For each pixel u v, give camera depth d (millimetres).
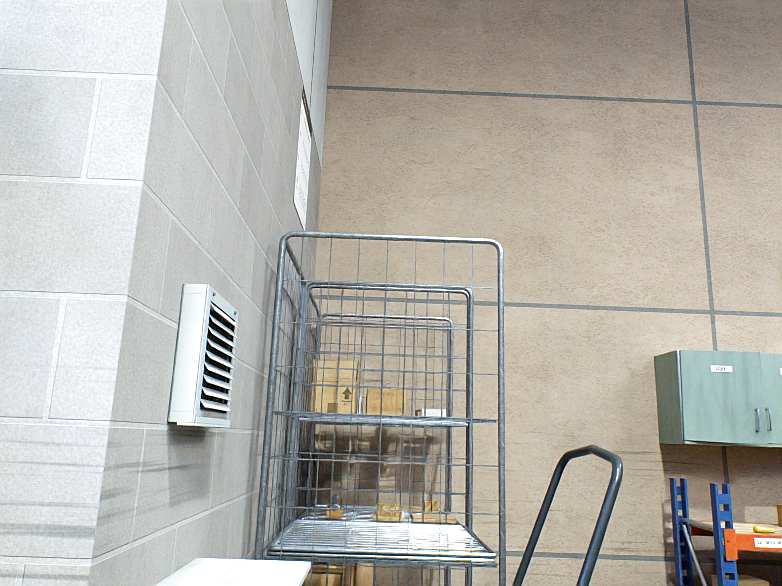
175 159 1194
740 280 3733
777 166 3909
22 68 1081
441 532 2574
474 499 3417
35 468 930
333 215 3778
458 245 3750
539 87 4004
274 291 2340
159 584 1173
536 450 3483
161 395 1167
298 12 2664
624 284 3714
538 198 3829
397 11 4113
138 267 1034
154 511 1154
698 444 3309
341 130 3908
